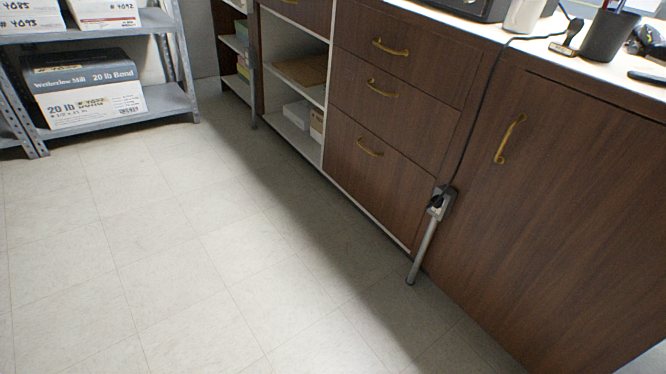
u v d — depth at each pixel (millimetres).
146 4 1968
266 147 2005
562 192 790
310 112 1840
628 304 758
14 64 1764
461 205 1066
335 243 1493
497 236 975
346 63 1277
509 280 993
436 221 1133
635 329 763
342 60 1289
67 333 1073
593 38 737
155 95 2088
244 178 1762
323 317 1218
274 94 2036
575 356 905
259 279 1307
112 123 1814
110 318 1125
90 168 1681
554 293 892
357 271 1391
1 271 1208
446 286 1221
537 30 940
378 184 1369
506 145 861
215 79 2644
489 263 1030
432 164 1104
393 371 1102
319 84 1718
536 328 974
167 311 1167
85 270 1249
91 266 1265
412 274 1330
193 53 2491
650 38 818
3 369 977
